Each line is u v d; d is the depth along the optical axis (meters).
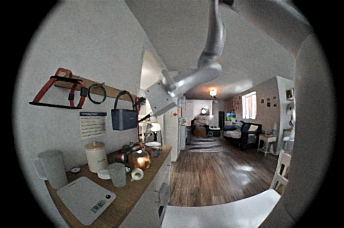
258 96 2.578
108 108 0.610
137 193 0.263
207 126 4.835
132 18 0.643
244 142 2.290
